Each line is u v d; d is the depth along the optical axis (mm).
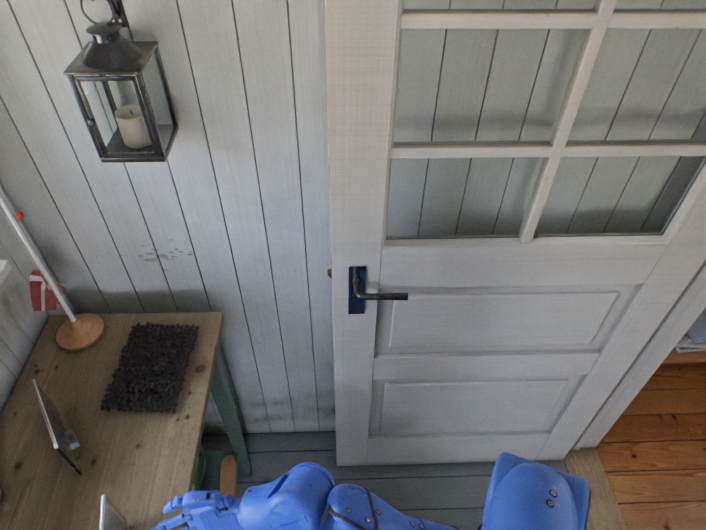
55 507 955
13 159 1081
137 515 946
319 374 1711
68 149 1068
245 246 1282
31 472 1001
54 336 1234
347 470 1891
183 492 977
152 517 944
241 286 1388
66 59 935
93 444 1043
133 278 1351
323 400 1833
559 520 514
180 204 1187
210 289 1392
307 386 1762
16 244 1173
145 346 1195
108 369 1170
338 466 1902
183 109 1012
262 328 1522
